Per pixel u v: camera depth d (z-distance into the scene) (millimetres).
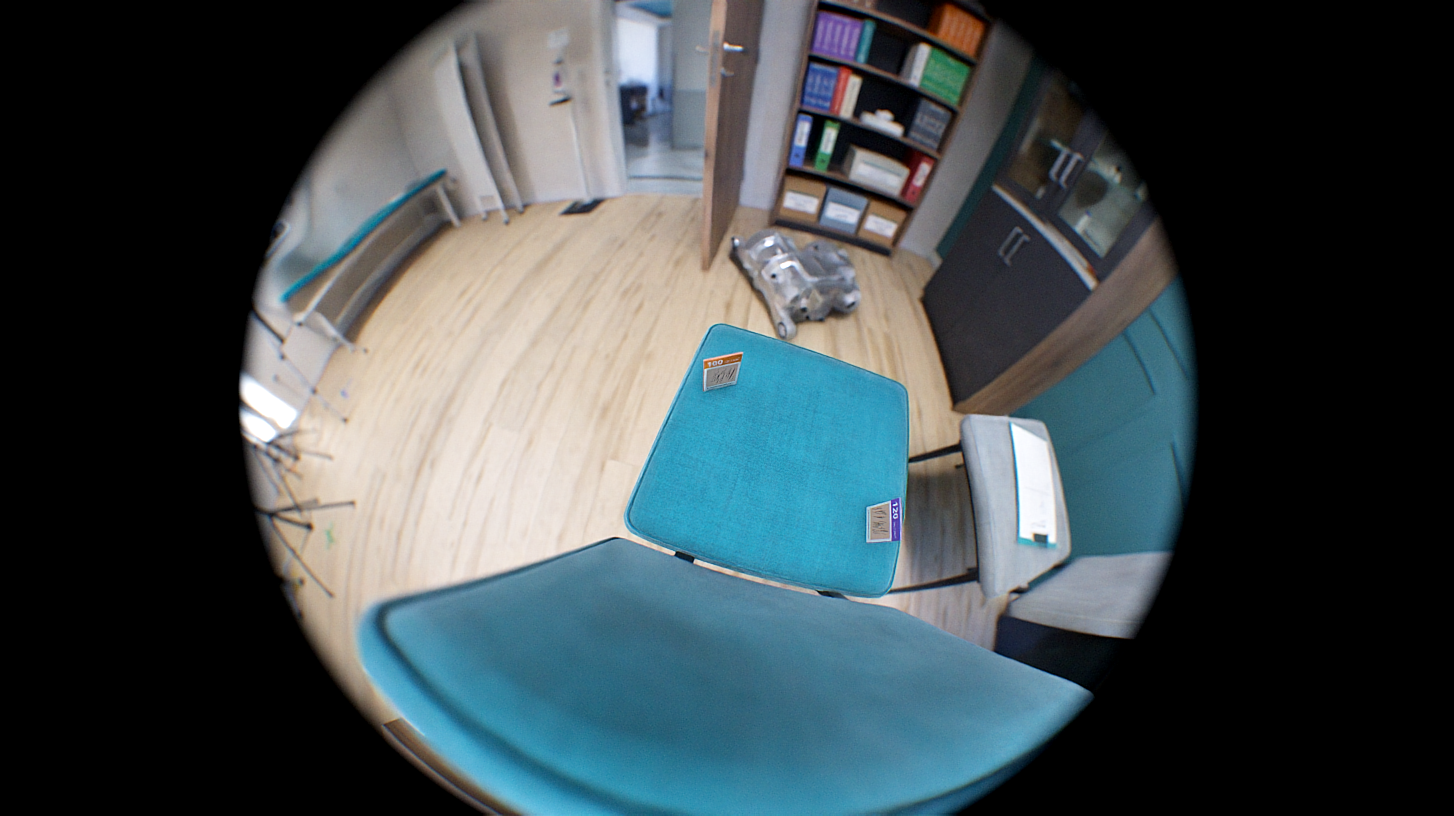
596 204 1745
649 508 394
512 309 1189
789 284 1027
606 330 1140
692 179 2045
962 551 767
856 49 579
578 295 1241
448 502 732
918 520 834
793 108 940
